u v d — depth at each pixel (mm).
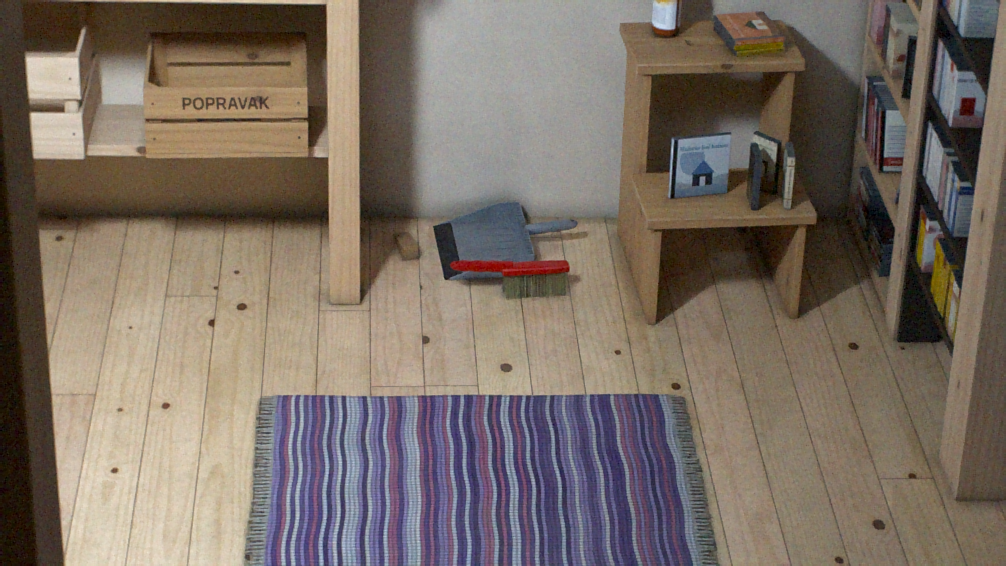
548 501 4118
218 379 4428
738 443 4330
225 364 4477
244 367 4471
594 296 4789
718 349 4628
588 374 4517
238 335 4575
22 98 1269
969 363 4098
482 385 4461
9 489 1300
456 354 4557
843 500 4183
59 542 1417
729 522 4103
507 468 4203
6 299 1244
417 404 4376
